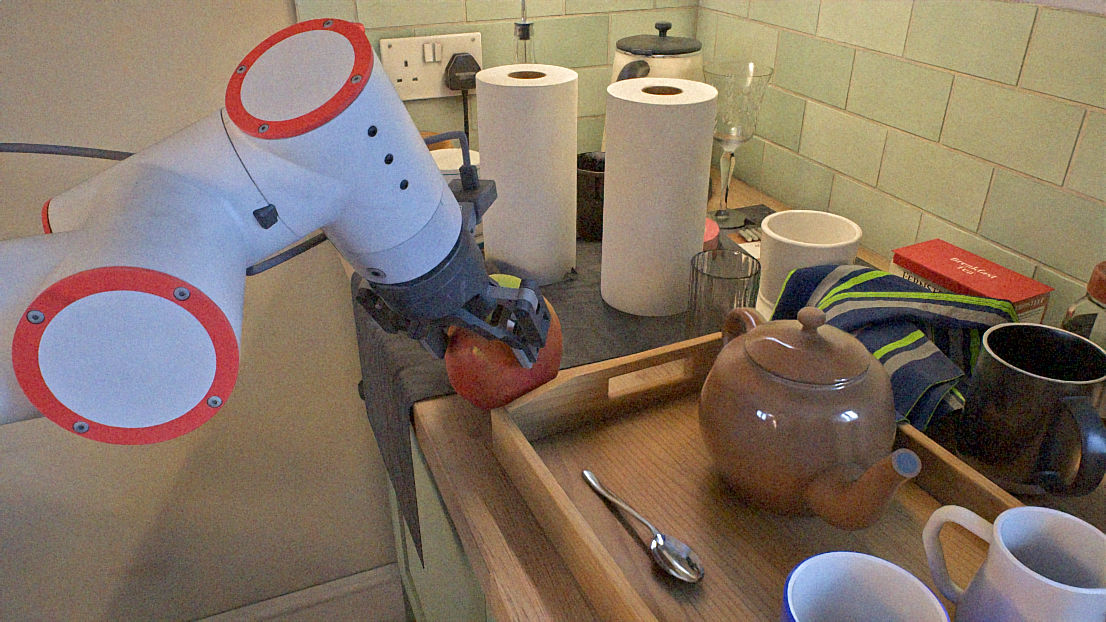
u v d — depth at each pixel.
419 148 0.448
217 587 1.436
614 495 0.605
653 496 0.613
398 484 0.897
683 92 0.803
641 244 0.836
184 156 0.401
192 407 0.330
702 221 0.849
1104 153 0.724
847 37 0.989
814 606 0.450
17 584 1.286
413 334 0.630
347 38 0.407
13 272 0.311
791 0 1.069
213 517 1.368
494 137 0.865
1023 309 0.750
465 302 0.541
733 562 0.554
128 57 1.017
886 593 0.435
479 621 0.856
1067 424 0.578
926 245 0.848
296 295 1.245
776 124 1.147
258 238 0.418
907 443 0.624
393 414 0.824
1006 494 0.560
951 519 0.468
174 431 0.333
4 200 1.037
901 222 0.963
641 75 1.052
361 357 1.013
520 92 0.830
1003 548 0.430
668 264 0.845
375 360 0.883
